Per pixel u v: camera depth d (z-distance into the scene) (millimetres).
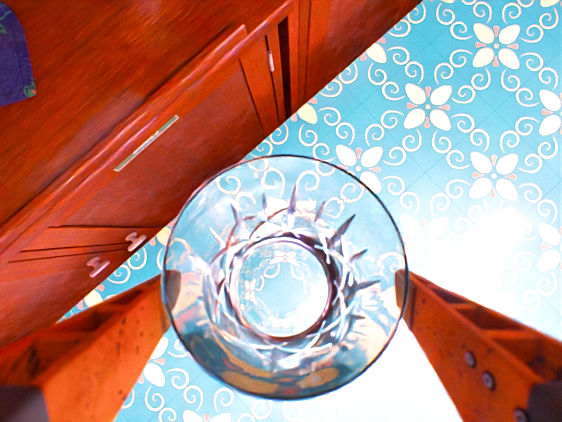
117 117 370
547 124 396
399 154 398
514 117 398
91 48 376
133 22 377
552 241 387
